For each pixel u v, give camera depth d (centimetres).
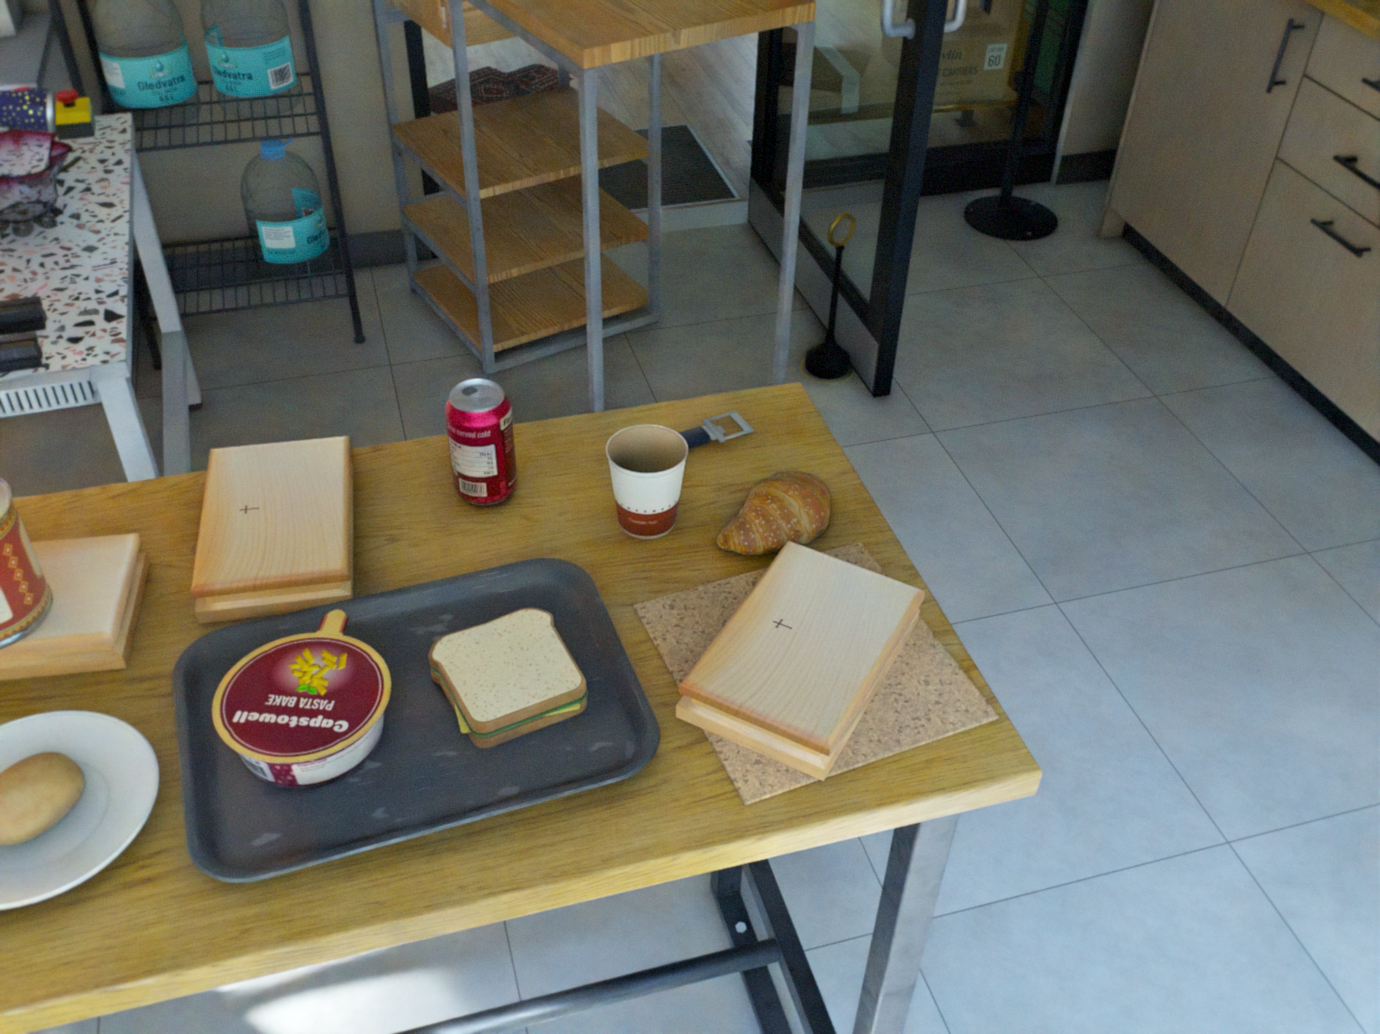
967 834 218.5
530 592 123.3
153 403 307.3
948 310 348.2
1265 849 217.6
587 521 132.0
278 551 120.7
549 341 327.2
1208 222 333.0
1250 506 287.3
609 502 134.4
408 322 337.3
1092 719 238.7
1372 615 261.6
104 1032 188.4
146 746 106.0
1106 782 227.6
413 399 311.1
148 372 317.1
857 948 201.6
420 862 100.5
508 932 202.4
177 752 108.1
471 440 127.1
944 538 276.6
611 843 102.2
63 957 93.6
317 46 318.5
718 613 121.7
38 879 97.2
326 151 296.0
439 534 129.9
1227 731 237.2
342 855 98.3
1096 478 293.7
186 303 341.9
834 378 321.4
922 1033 191.2
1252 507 287.1
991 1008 194.5
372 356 324.8
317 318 337.8
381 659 109.0
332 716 104.2
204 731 109.3
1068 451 301.3
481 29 270.6
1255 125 310.4
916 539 276.2
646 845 102.1
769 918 175.9
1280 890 211.5
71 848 100.0
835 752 107.3
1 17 281.6
